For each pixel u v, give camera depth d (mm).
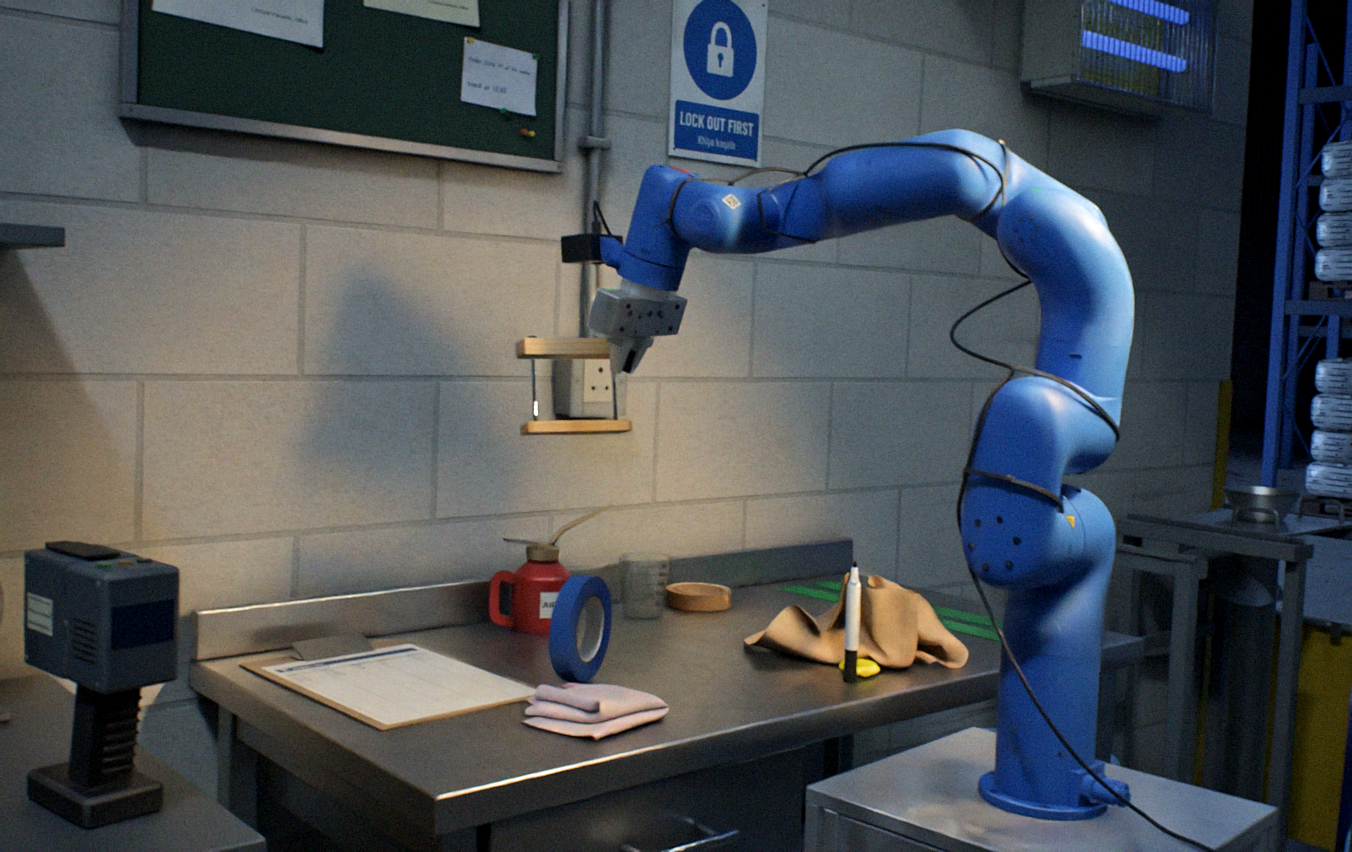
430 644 1761
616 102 2029
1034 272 1293
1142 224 2980
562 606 1563
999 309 2674
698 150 2135
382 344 1806
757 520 2284
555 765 1305
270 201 1693
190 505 1655
